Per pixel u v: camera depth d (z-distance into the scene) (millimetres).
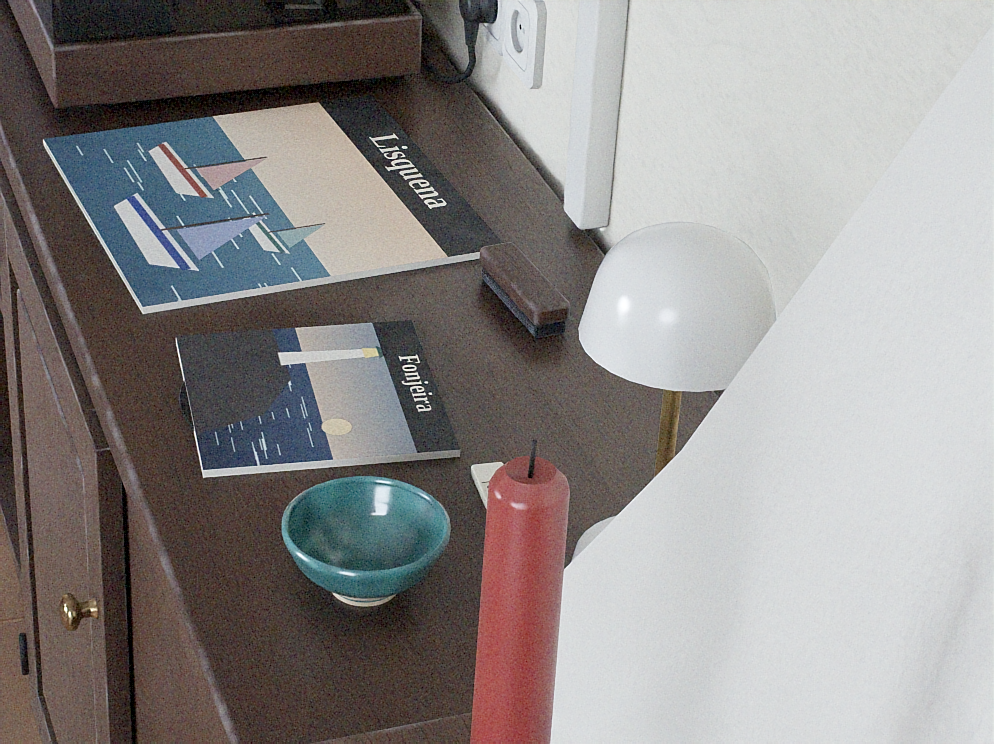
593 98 1846
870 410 567
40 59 2085
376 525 1512
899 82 1422
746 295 1367
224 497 1569
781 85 1578
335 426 1641
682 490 669
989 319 517
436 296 1823
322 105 2102
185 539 1525
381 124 2074
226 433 1626
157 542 1524
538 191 1991
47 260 1846
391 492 1511
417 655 1433
